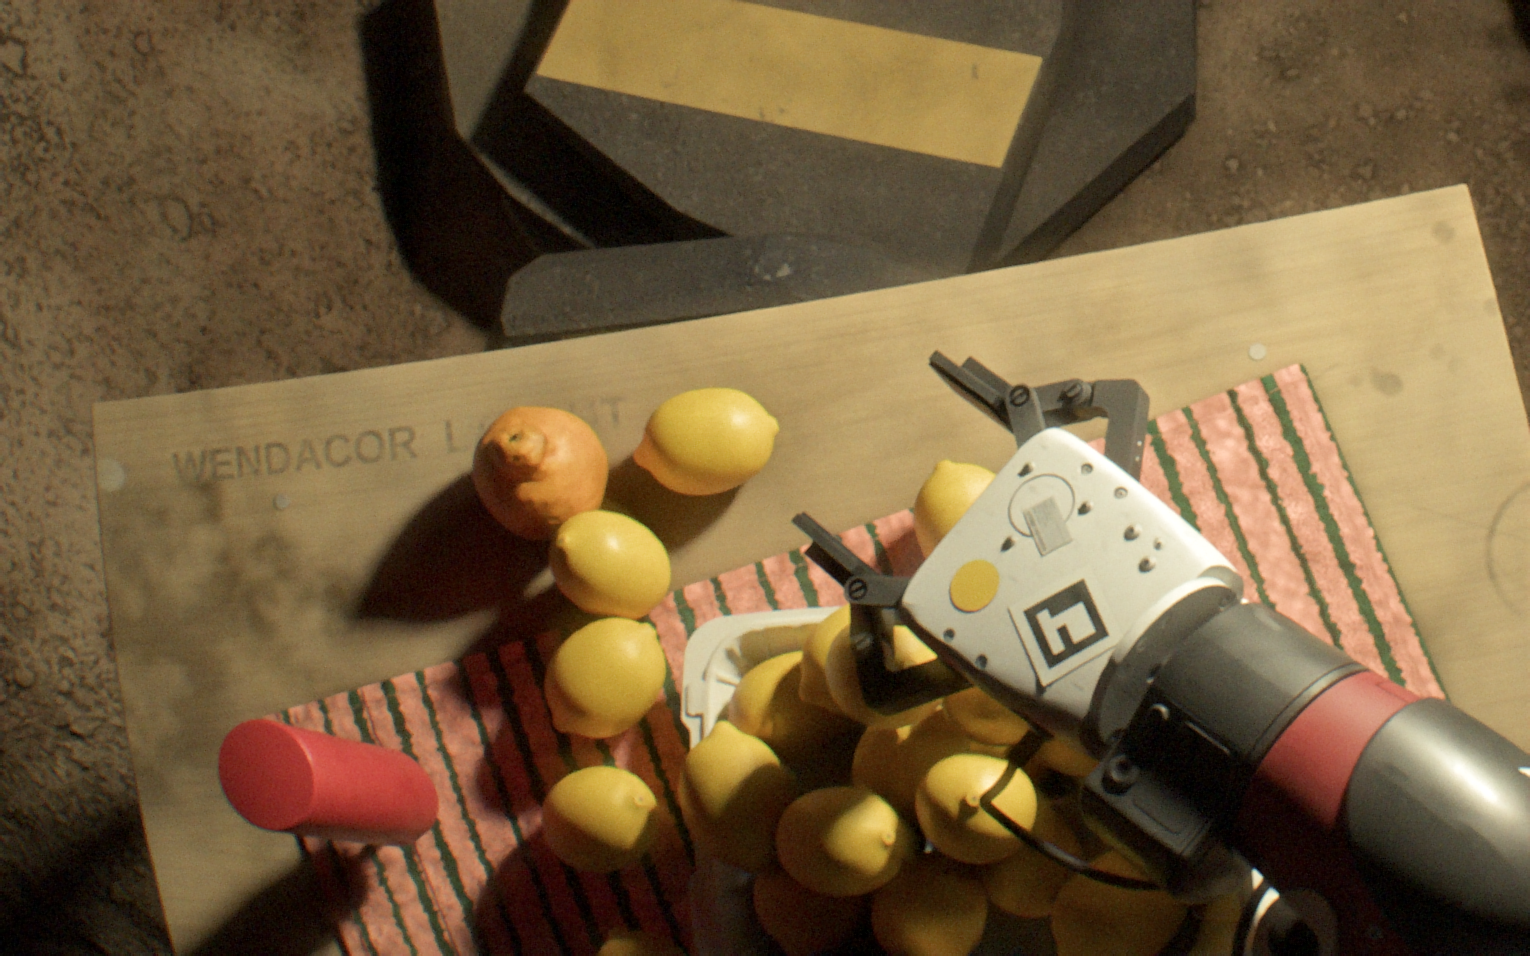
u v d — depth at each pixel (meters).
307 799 0.707
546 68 1.611
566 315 1.369
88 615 1.356
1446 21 1.985
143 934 1.380
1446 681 0.951
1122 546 0.709
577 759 0.913
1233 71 1.958
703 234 1.585
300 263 1.720
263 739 0.716
